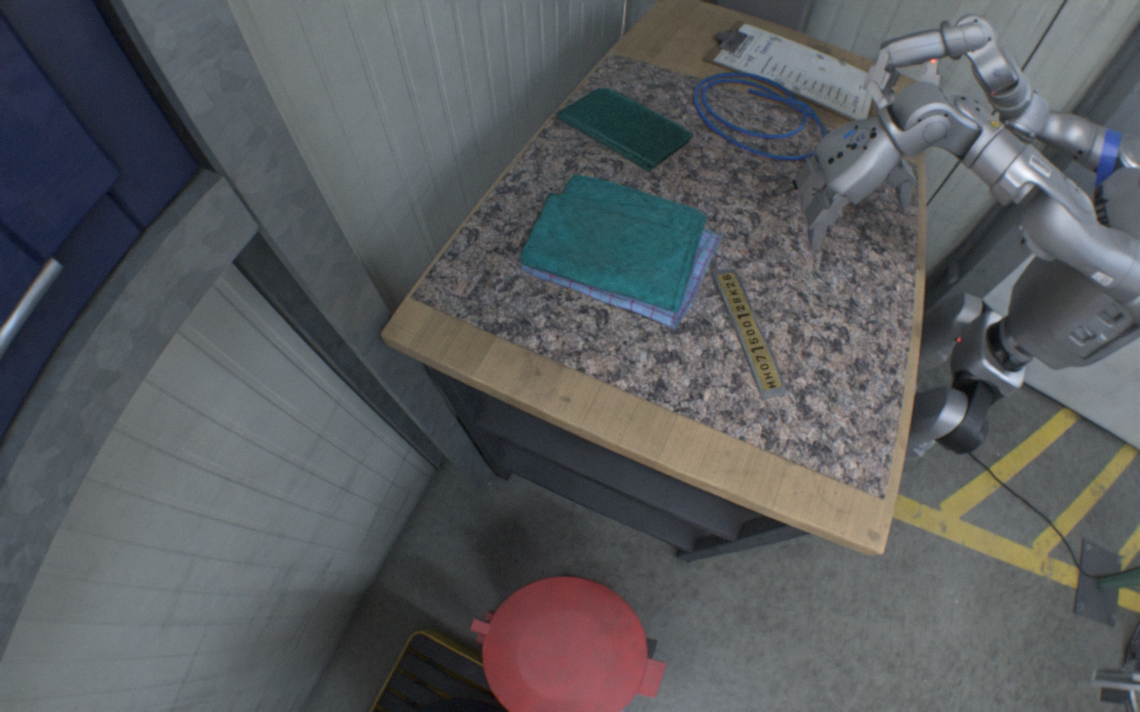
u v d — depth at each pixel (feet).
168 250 0.879
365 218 2.150
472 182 2.928
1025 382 4.695
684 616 3.785
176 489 1.576
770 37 2.835
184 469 1.597
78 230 0.694
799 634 3.671
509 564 3.986
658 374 1.721
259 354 1.832
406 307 1.842
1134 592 3.411
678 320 1.815
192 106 0.775
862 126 1.412
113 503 1.278
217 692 2.091
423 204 2.547
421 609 3.783
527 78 2.951
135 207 0.809
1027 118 1.555
